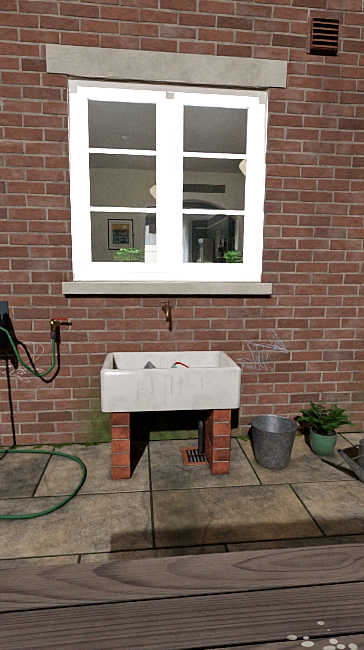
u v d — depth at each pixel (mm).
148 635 482
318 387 2794
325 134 2539
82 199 2460
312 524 1846
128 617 506
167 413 2695
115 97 2395
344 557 614
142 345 2609
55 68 2303
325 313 2721
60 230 2444
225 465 2274
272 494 2084
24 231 2423
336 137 2550
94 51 2312
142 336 2599
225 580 567
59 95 2332
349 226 2648
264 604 528
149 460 2443
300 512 1935
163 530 1792
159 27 2339
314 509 1958
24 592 543
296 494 2095
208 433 2389
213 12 2358
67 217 2438
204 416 2544
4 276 2447
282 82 2456
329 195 2599
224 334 2659
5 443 2604
